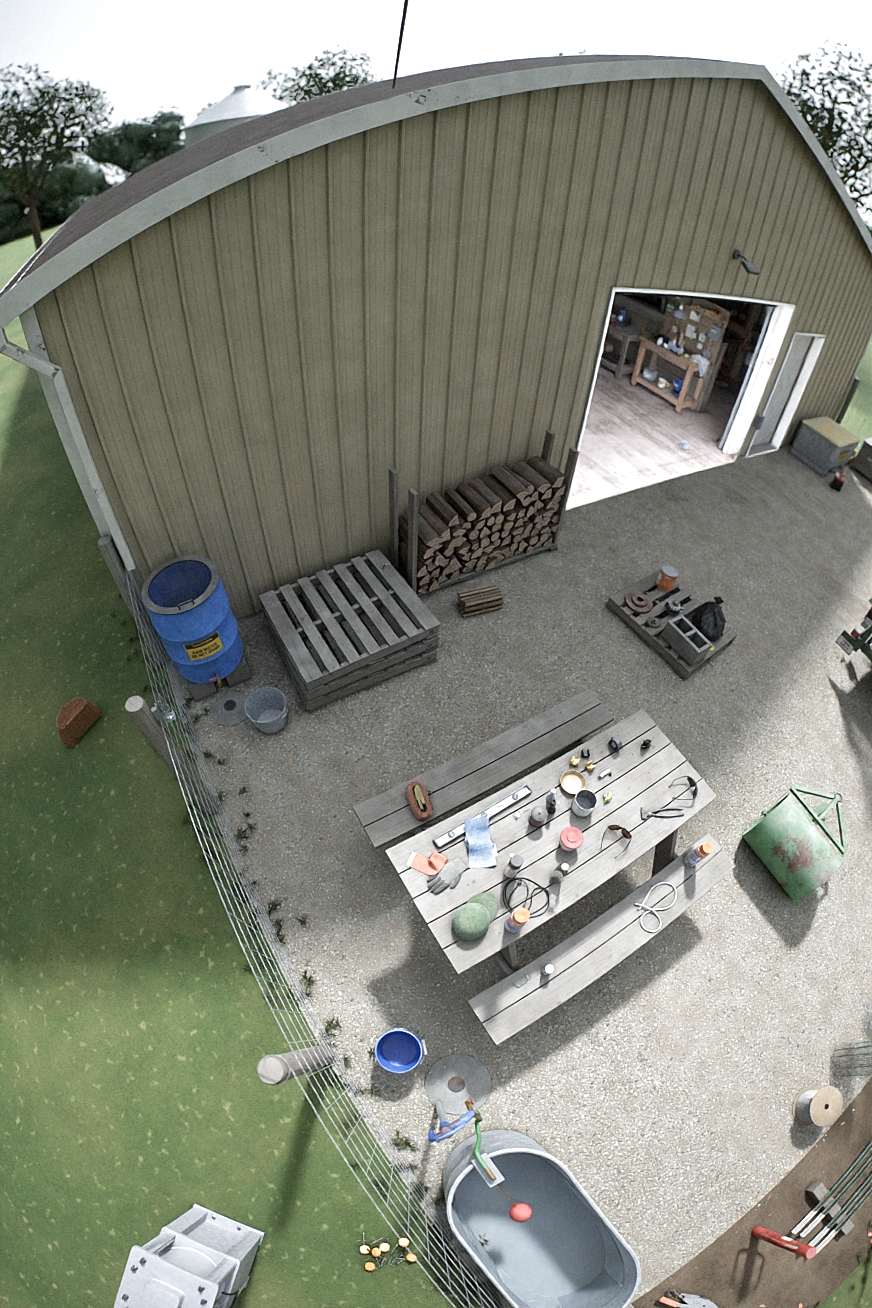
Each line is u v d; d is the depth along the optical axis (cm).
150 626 386.4
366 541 469.0
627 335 769.2
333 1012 273.5
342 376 341.1
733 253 403.5
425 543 433.6
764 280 453.4
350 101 275.8
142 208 185.9
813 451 703.4
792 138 310.2
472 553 471.0
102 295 217.0
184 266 232.1
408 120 220.1
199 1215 176.1
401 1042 265.4
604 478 625.7
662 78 238.0
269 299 274.2
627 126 266.1
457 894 255.4
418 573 454.9
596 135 267.8
